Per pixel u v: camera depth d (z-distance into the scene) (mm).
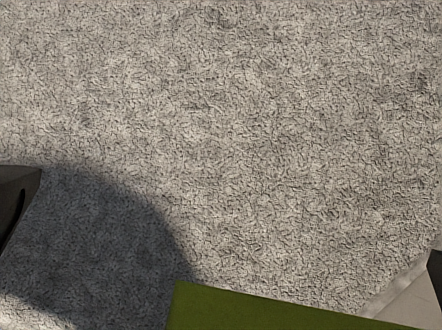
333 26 390
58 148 402
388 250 370
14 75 412
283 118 387
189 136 393
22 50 414
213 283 379
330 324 60
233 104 392
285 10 395
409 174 374
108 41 407
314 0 393
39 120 406
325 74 387
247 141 388
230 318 58
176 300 58
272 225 380
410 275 366
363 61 385
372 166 377
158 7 406
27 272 371
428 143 374
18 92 410
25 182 135
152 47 403
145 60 402
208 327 56
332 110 384
